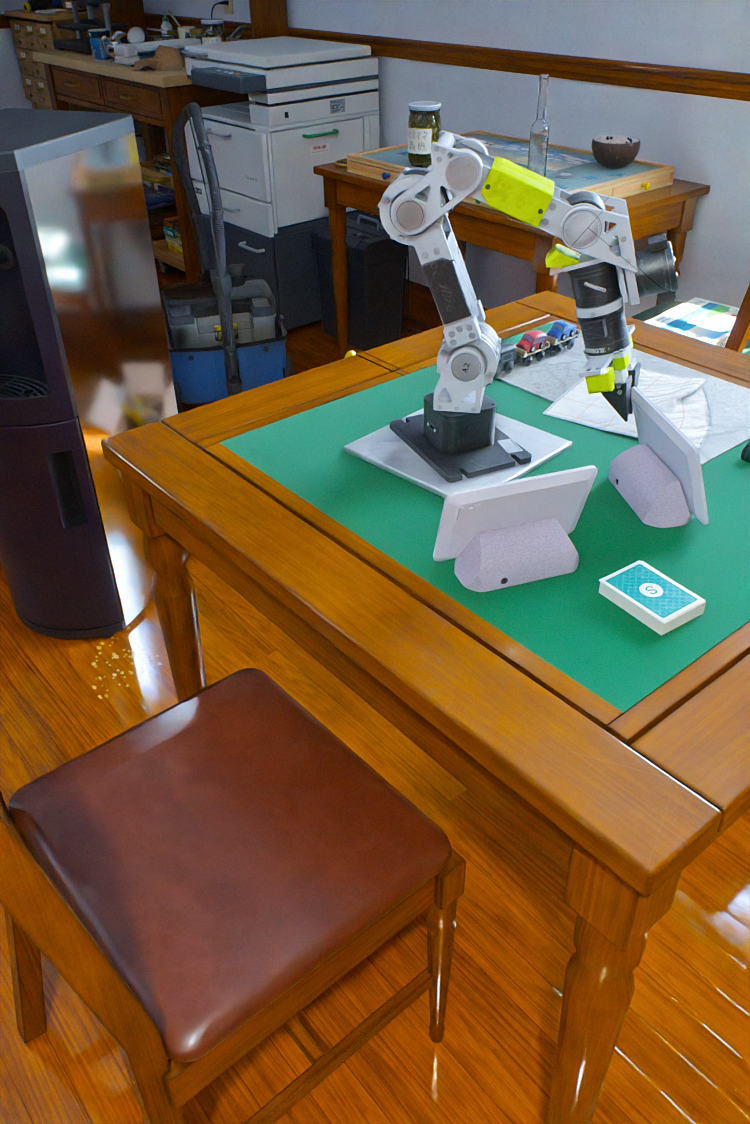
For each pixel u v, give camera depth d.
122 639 2.122
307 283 3.592
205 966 0.962
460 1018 1.373
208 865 1.064
